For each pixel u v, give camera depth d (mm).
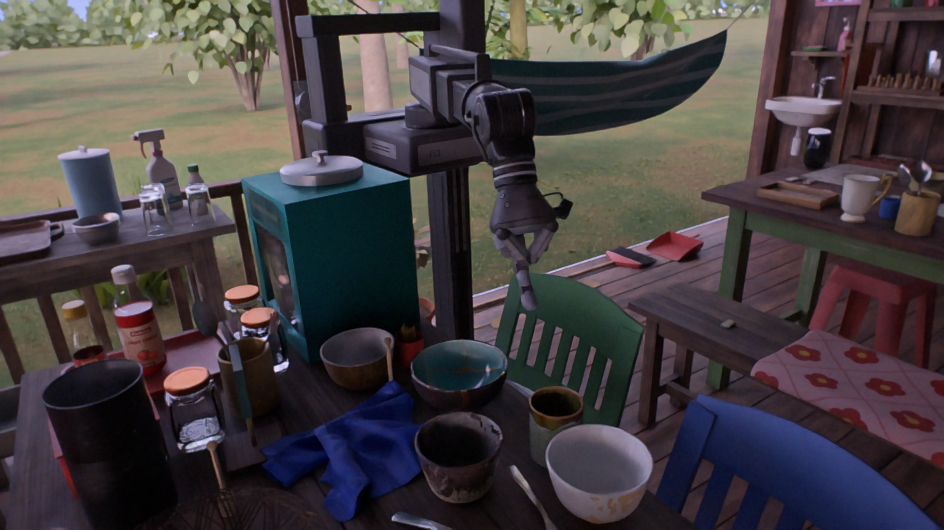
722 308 1856
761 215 1897
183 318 2171
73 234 1694
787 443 781
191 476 814
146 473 697
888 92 2877
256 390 917
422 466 722
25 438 904
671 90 3244
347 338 1046
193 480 806
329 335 1076
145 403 692
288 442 850
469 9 1476
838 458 729
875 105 3231
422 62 1232
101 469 663
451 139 1370
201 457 849
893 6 2833
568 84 2719
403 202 1086
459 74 999
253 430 836
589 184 4847
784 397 2147
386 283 1116
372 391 986
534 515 727
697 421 874
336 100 1477
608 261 3386
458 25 1488
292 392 992
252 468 814
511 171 778
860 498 703
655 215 4113
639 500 676
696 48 3136
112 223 1603
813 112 3252
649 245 3518
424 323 1200
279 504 700
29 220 1810
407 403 924
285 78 2118
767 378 1512
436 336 1149
